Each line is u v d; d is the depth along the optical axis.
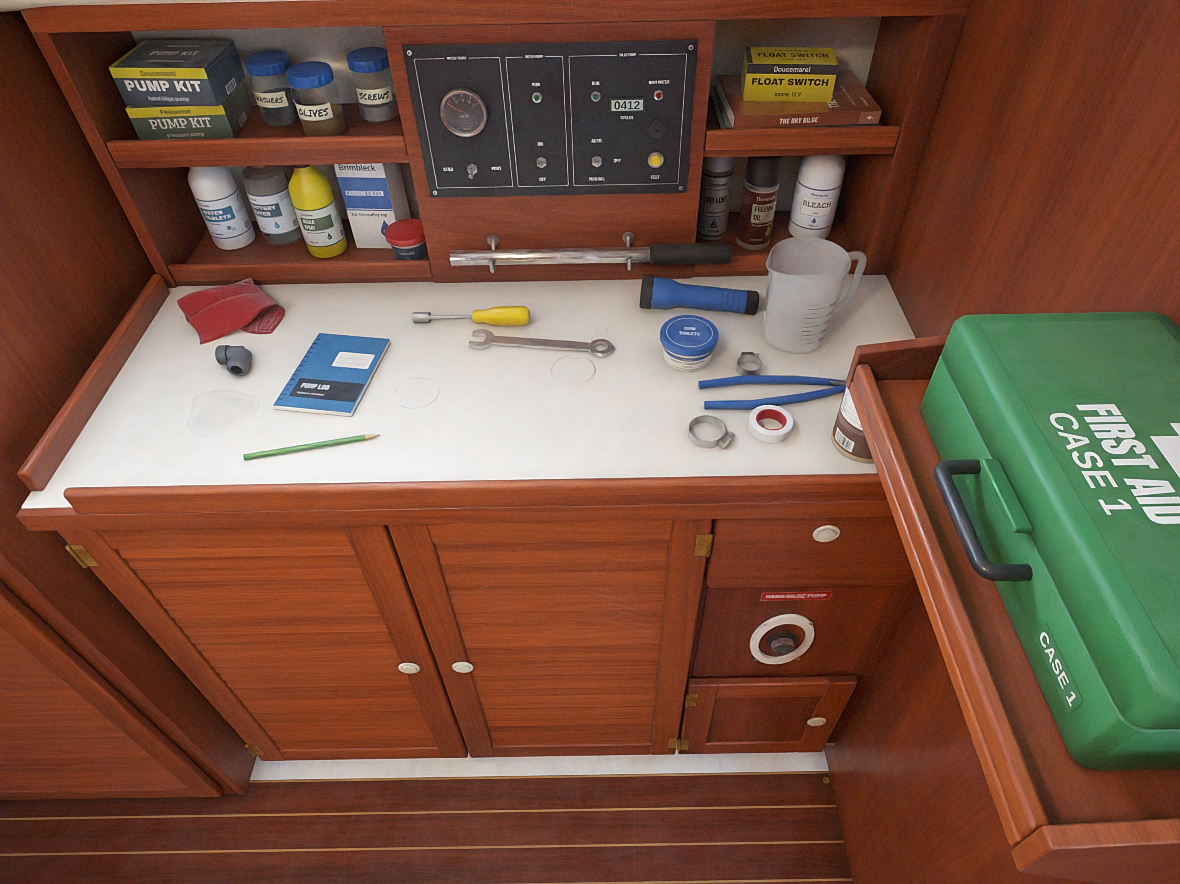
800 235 1.205
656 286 1.081
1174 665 0.377
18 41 0.936
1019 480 0.489
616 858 1.405
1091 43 0.676
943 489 0.525
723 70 1.111
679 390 0.991
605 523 0.914
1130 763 0.426
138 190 1.075
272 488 0.840
